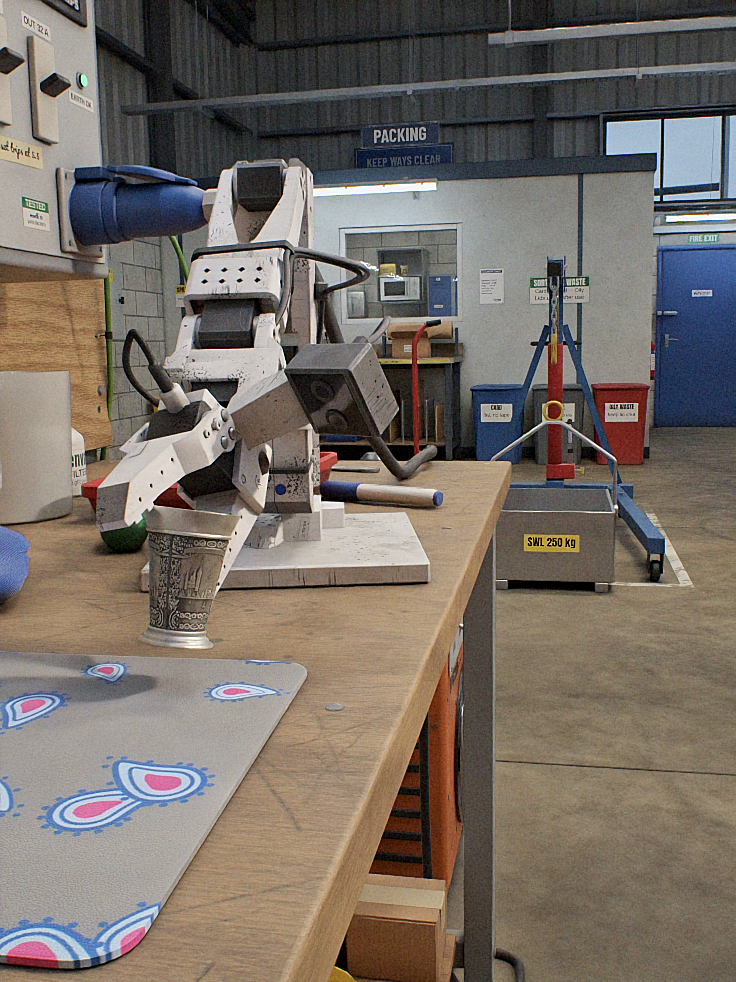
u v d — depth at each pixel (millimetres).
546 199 7954
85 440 1253
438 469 1158
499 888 1741
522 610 3567
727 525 5115
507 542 3840
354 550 639
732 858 1820
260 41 11335
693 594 3738
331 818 305
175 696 408
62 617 543
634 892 1716
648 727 2457
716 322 10653
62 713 390
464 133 11060
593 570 3790
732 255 10511
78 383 1233
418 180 7605
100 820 300
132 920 246
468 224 8110
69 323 1208
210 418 441
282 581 598
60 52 905
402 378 8427
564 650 3092
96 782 327
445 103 11032
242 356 490
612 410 7645
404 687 421
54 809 308
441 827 1531
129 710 392
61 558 699
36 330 1132
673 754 2292
